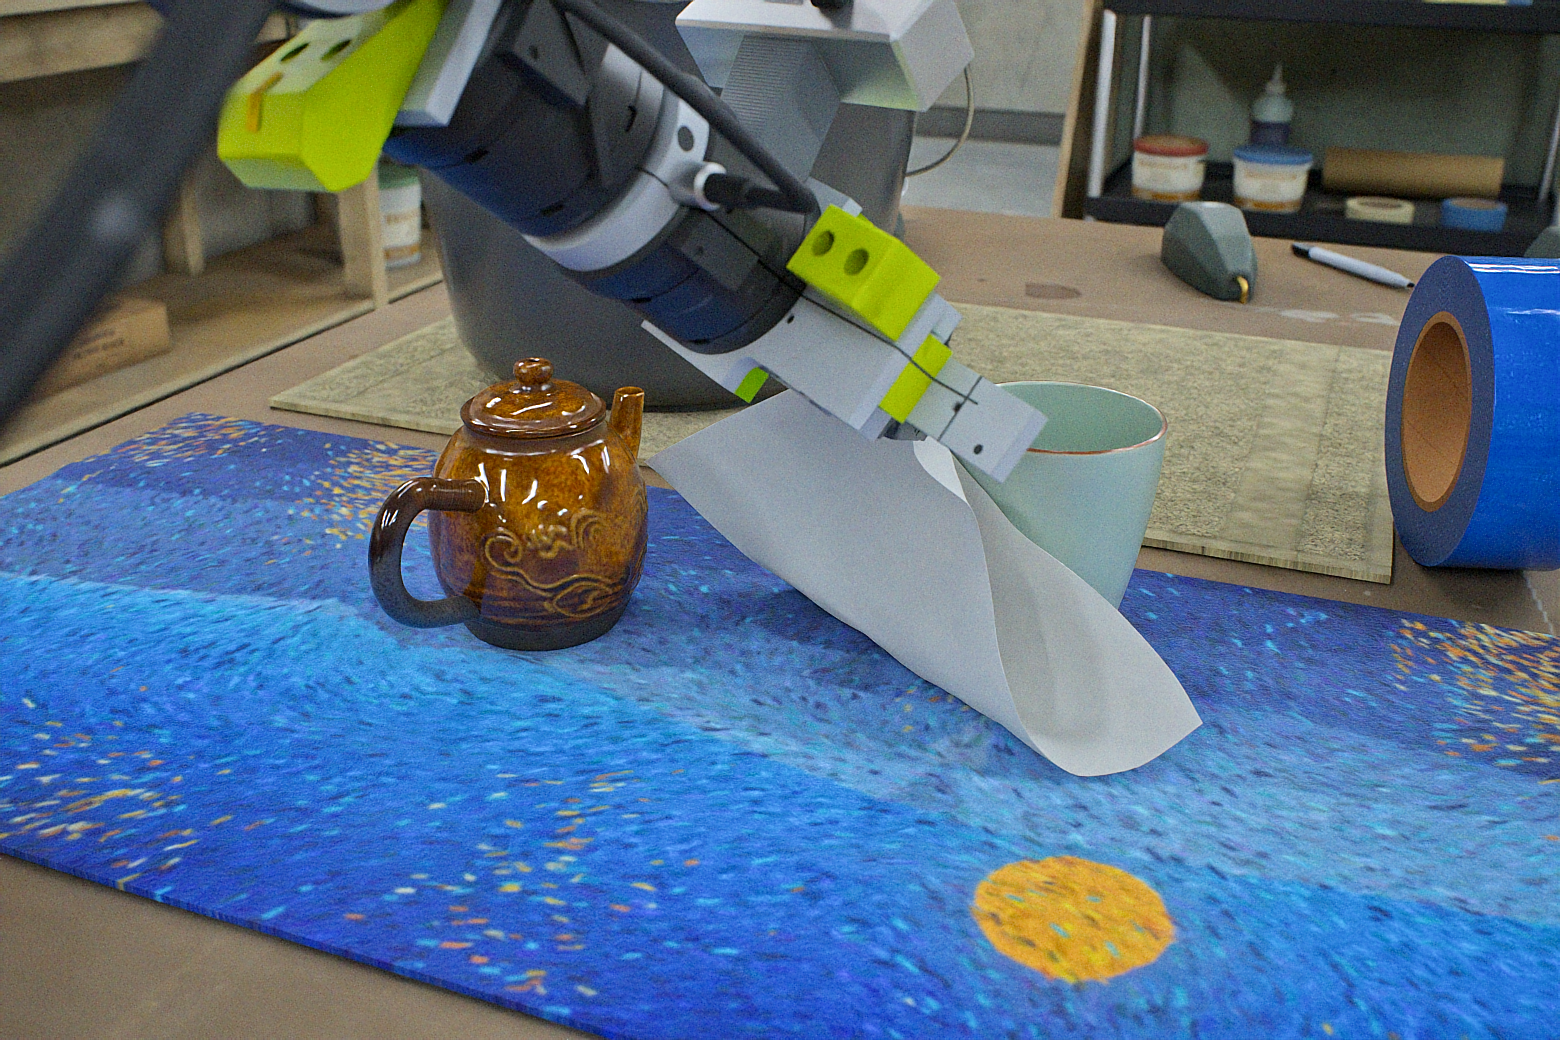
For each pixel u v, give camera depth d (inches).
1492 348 23.66
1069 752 20.47
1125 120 124.12
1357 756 20.74
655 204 15.09
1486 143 114.98
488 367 33.75
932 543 21.48
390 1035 15.93
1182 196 110.39
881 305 15.26
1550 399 23.44
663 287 15.95
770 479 23.20
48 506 28.03
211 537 26.89
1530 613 25.05
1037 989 16.45
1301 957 16.94
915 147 241.78
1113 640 20.67
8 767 20.19
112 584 25.09
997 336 38.32
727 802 19.61
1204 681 22.52
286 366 36.20
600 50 13.77
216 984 16.62
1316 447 31.40
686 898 17.81
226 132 13.58
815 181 17.23
